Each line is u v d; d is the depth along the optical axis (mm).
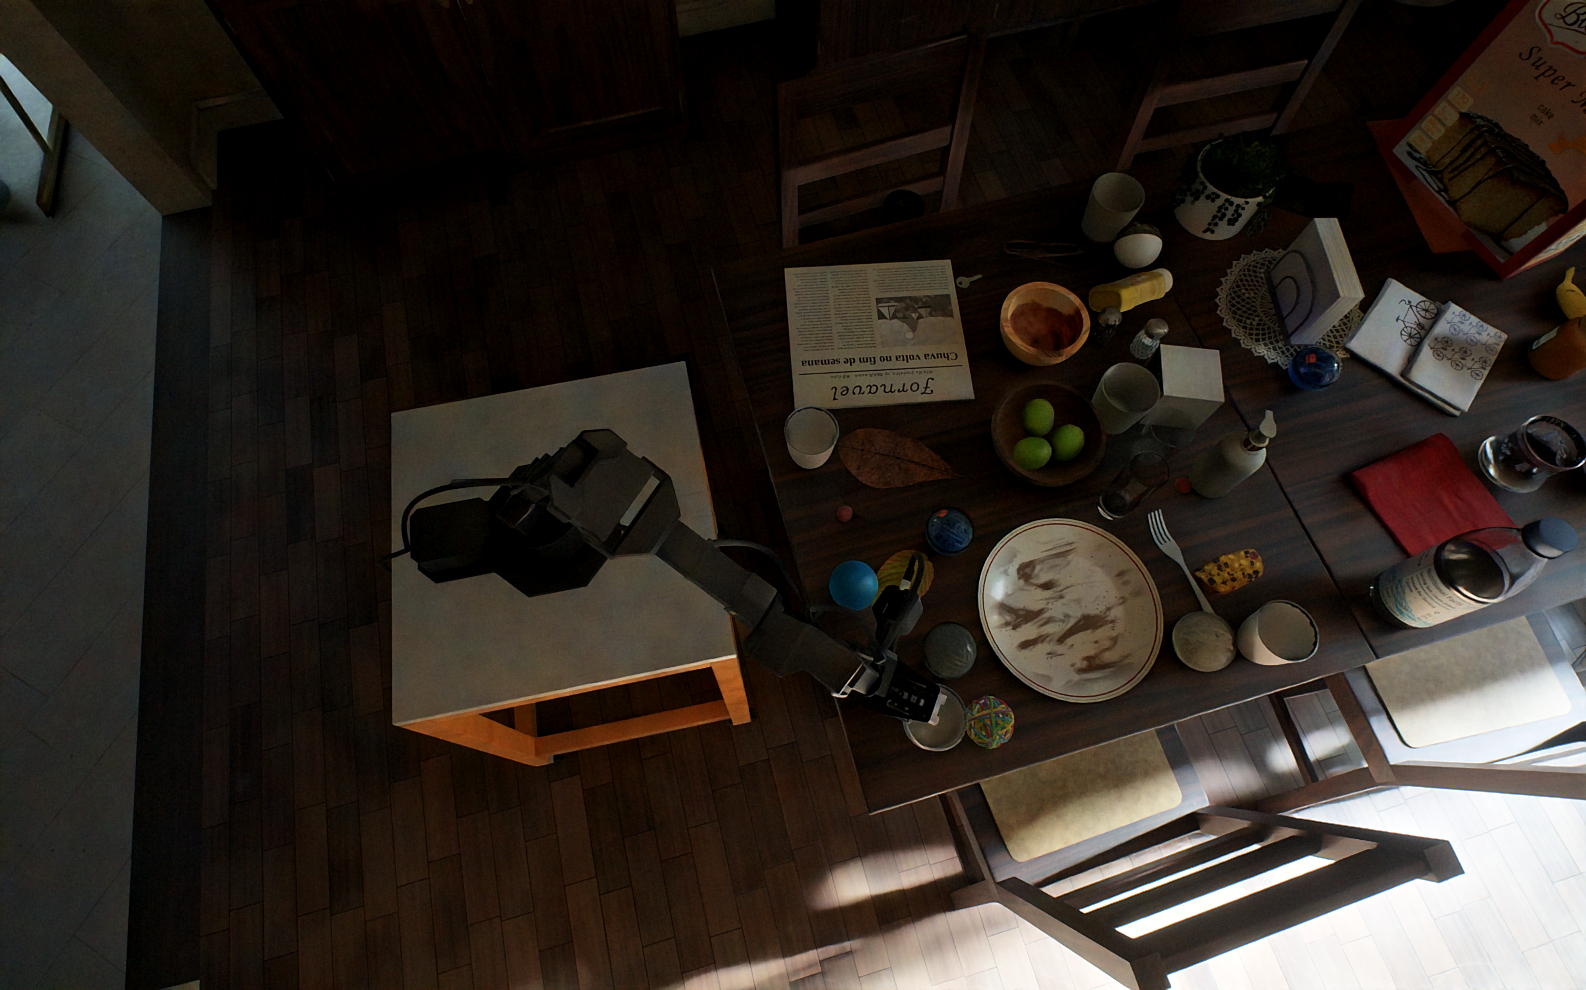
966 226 1414
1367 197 1428
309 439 2121
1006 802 1326
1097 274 1370
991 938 1647
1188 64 2621
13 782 1792
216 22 2286
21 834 1749
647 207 2415
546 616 1137
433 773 1788
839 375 1289
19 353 2239
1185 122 2522
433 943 1657
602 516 795
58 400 2178
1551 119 1209
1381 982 1608
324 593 1954
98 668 1890
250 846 1734
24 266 2358
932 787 1051
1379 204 1422
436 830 1741
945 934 1651
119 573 1981
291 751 1810
